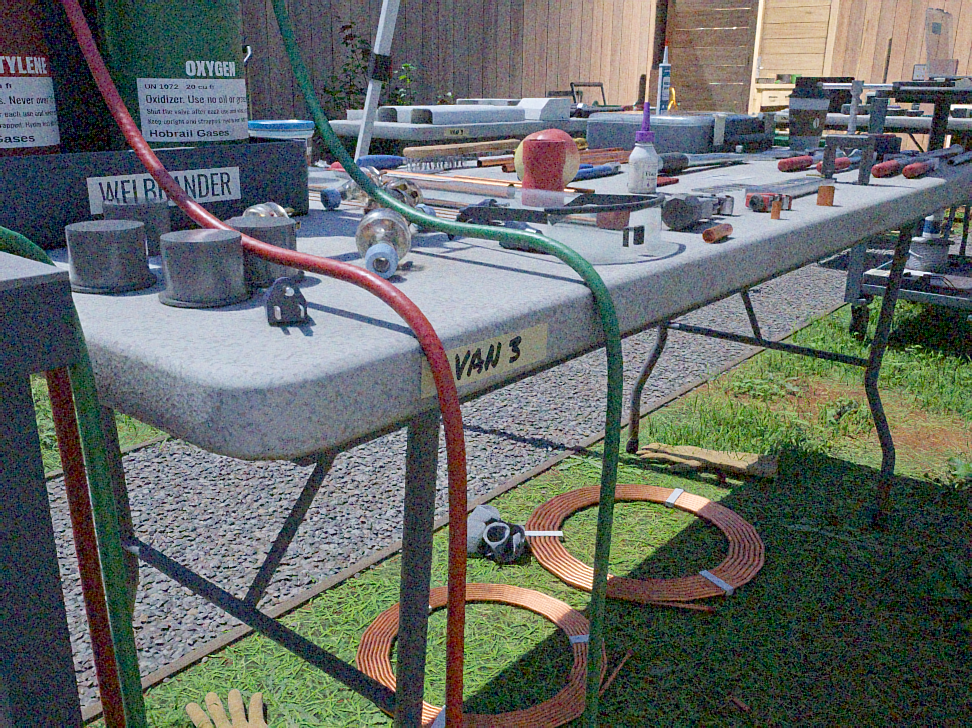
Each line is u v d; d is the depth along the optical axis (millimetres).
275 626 895
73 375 440
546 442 2262
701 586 1604
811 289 4013
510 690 1341
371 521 1858
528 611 1542
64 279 360
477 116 2979
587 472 2097
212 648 1422
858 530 1838
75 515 482
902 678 1380
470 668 1390
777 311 3617
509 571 1667
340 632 1478
